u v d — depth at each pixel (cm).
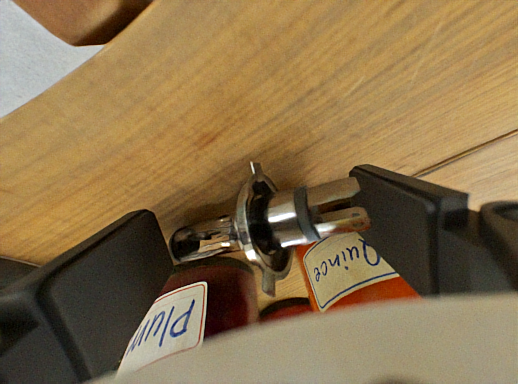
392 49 6.9
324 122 8.0
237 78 6.6
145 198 8.8
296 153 8.7
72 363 5.1
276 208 6.9
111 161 7.6
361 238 9.1
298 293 17.5
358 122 8.3
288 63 6.6
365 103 7.9
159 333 9.2
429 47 7.1
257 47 6.2
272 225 6.8
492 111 9.2
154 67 6.1
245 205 6.4
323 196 6.5
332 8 6.0
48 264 5.2
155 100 6.6
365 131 8.6
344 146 8.9
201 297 10.0
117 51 5.8
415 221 5.2
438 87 8.1
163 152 7.6
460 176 11.4
